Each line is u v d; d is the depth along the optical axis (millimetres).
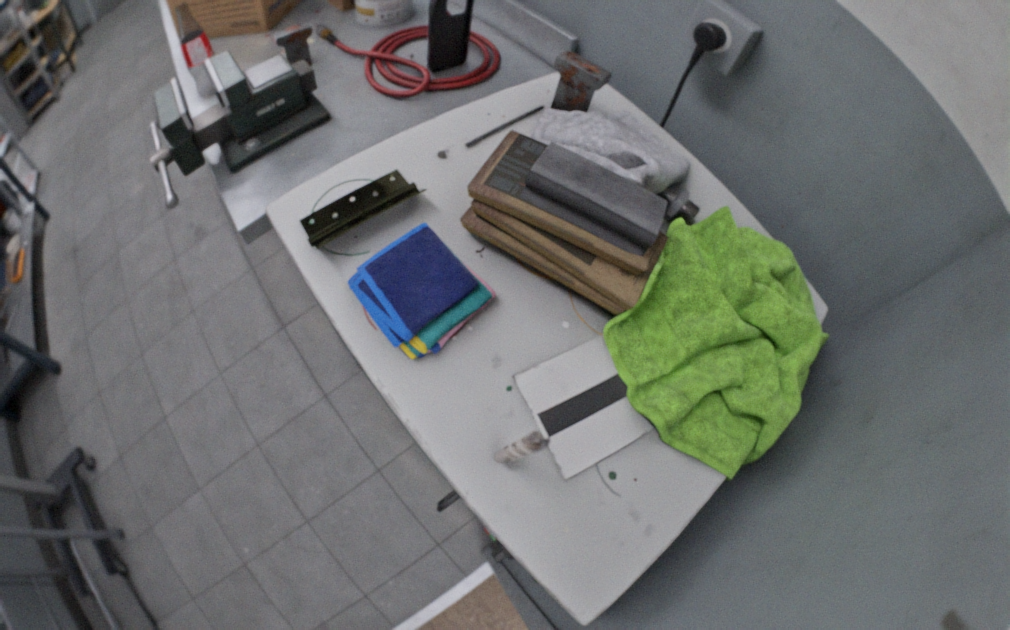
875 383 346
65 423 985
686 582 356
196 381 1199
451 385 364
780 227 554
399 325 351
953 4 128
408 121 587
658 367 385
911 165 312
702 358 388
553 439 355
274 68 480
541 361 385
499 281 410
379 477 1199
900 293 411
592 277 366
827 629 157
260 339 1301
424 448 341
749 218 509
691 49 490
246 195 499
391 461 1226
